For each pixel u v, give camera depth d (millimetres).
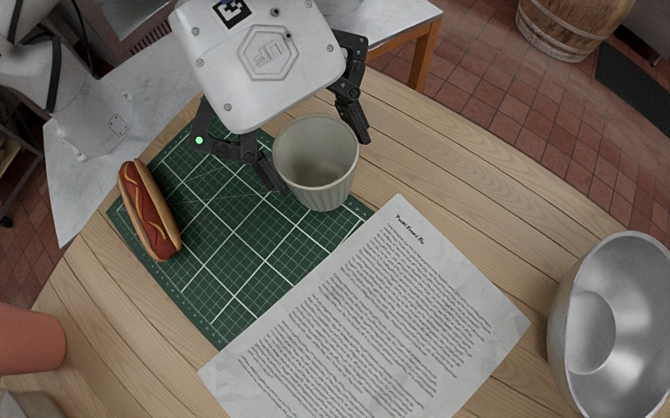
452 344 284
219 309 297
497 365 274
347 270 310
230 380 271
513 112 1471
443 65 1586
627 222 1242
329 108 387
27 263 1194
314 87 210
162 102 563
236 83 187
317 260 315
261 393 267
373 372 276
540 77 1573
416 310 298
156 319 294
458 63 1596
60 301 296
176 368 275
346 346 286
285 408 263
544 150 1392
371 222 328
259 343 284
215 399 265
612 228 323
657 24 1386
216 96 187
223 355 279
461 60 1604
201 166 357
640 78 1621
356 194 345
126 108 538
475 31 1705
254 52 184
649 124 1475
